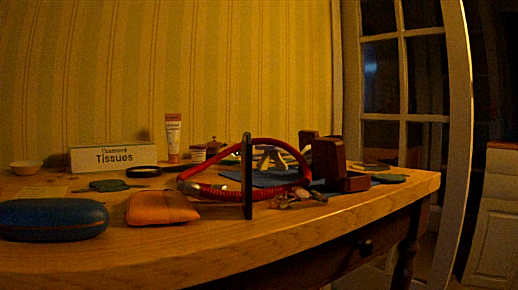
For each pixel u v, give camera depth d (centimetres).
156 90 85.7
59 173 58.8
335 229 39.8
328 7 129.6
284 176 63.7
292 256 40.6
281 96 115.4
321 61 128.1
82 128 72.6
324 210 40.6
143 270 23.8
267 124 112.2
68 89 69.0
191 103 93.1
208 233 31.7
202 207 41.4
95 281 20.9
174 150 80.8
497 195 114.1
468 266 123.5
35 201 24.6
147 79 83.6
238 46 102.0
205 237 30.5
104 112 76.4
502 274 104.4
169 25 86.0
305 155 74.2
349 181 49.0
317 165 51.8
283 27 113.8
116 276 22.2
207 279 28.0
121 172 65.0
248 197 36.4
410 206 63.9
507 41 208.3
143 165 70.5
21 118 60.2
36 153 64.0
